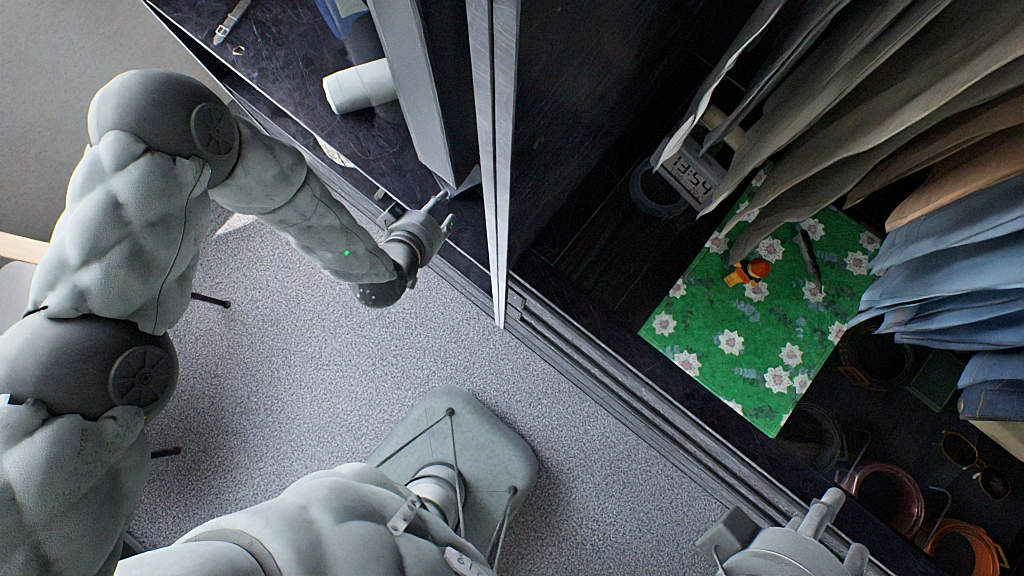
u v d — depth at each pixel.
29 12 1.260
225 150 0.412
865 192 0.511
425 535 0.601
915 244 0.530
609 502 1.692
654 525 1.681
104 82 1.519
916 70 0.384
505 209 0.540
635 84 0.672
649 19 0.490
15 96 1.353
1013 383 0.612
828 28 0.771
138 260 0.352
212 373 1.749
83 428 0.315
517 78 0.304
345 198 1.772
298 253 1.832
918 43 0.425
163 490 1.677
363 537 0.505
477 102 0.366
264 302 1.797
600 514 1.685
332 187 1.763
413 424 1.554
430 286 1.818
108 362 0.327
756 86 0.596
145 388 0.345
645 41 0.542
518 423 1.735
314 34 1.088
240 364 1.756
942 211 0.527
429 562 0.534
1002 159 0.396
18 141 1.431
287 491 0.575
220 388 1.740
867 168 0.442
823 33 0.782
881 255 0.578
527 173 0.491
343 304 1.801
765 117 0.631
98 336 0.329
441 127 0.664
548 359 1.598
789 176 0.523
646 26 0.499
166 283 0.370
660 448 1.520
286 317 1.789
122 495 0.335
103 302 0.336
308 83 1.067
